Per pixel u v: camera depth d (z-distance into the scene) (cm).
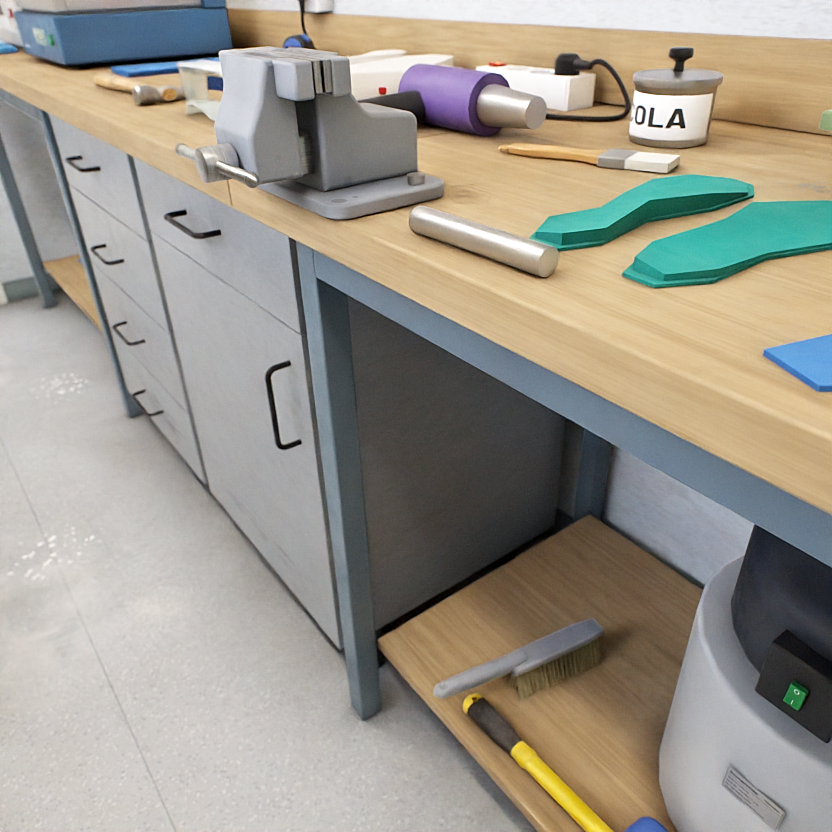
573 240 54.3
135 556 157.2
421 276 54.4
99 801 110.9
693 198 60.2
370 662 115.2
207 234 98.4
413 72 95.0
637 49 101.1
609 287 47.8
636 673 106.9
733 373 37.5
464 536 129.2
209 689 127.6
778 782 67.4
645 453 47.4
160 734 120.3
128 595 147.4
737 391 35.9
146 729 121.2
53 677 130.7
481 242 52.1
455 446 116.8
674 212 60.1
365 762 115.1
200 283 114.6
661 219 59.7
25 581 150.9
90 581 151.1
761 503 41.3
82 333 256.1
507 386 118.3
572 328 43.3
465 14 128.0
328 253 65.3
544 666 104.0
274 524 127.5
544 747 97.2
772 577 66.6
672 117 80.2
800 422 33.5
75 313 271.4
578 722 100.3
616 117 96.5
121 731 121.0
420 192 65.2
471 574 135.9
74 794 112.0
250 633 138.1
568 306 45.4
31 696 127.4
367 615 109.5
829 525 38.3
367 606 108.5
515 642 112.3
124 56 167.6
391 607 125.0
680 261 49.3
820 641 61.7
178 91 120.6
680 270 48.1
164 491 176.7
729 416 36.3
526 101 82.1
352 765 114.8
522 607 118.4
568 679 106.3
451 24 128.8
